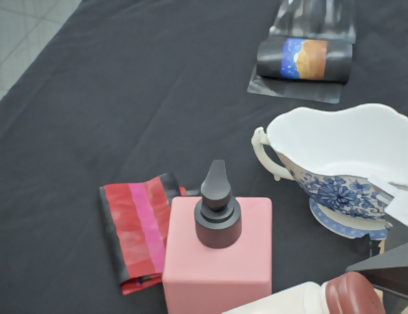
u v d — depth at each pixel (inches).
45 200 29.97
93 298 26.98
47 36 89.33
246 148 31.60
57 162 31.29
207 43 36.18
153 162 31.18
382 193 22.61
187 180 30.50
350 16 36.16
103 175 30.77
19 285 27.42
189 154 31.44
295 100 33.46
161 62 35.32
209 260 21.77
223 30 36.80
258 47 35.91
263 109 33.12
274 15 36.78
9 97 33.64
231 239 21.68
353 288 15.53
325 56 33.05
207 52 35.74
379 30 36.55
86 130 32.47
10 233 28.95
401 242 21.04
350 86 33.99
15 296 27.13
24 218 29.41
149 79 34.55
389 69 34.68
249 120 32.69
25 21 91.22
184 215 22.93
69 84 34.41
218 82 34.34
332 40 35.97
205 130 32.34
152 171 30.85
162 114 33.03
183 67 35.06
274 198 29.79
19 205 29.84
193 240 22.18
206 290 21.83
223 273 21.60
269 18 37.35
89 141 32.04
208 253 21.87
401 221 21.12
